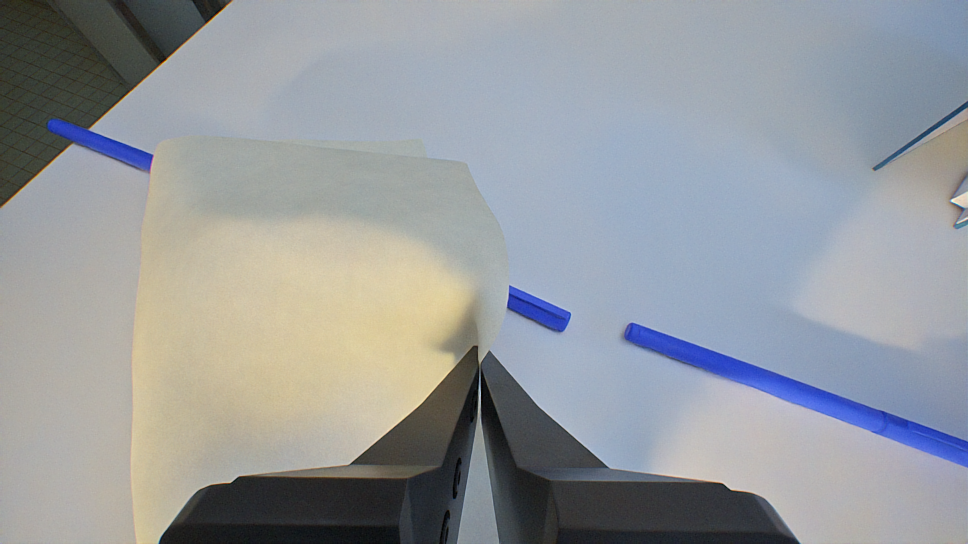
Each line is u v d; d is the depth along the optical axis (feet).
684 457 0.516
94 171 0.688
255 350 0.438
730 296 0.614
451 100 0.780
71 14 3.243
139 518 0.403
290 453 0.448
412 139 0.726
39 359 0.550
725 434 0.529
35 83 4.284
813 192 0.704
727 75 0.828
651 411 0.539
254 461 0.434
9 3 4.845
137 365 0.436
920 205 0.697
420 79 0.803
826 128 0.770
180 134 0.728
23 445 0.505
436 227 0.414
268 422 0.448
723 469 0.511
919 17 0.928
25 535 0.464
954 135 0.770
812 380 0.562
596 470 0.207
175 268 0.448
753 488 0.502
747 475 0.508
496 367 0.352
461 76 0.809
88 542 0.463
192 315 0.430
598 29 0.883
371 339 0.447
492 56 0.837
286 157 0.612
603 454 0.515
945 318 0.607
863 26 0.909
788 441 0.527
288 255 0.426
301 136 0.732
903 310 0.611
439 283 0.384
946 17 0.930
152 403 0.419
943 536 0.485
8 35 4.599
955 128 0.778
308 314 0.435
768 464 0.515
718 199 0.692
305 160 0.609
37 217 0.647
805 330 0.594
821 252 0.652
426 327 0.429
